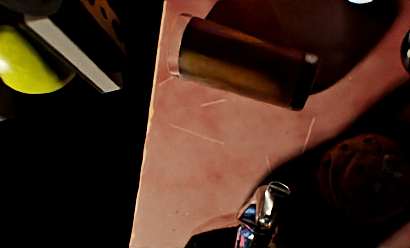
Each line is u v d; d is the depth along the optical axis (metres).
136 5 1.126
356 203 0.375
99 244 1.268
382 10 0.362
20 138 1.117
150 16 1.127
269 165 0.398
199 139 0.403
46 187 1.256
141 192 0.420
